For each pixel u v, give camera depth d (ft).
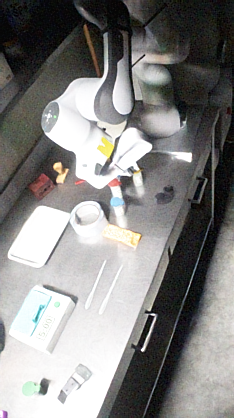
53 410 2.728
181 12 4.143
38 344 2.914
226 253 6.414
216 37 4.750
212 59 4.908
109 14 2.295
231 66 7.390
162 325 5.234
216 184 7.396
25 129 4.138
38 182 4.067
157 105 3.917
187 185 3.790
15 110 3.917
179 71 4.772
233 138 6.907
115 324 3.048
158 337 5.140
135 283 3.240
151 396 4.752
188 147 4.058
